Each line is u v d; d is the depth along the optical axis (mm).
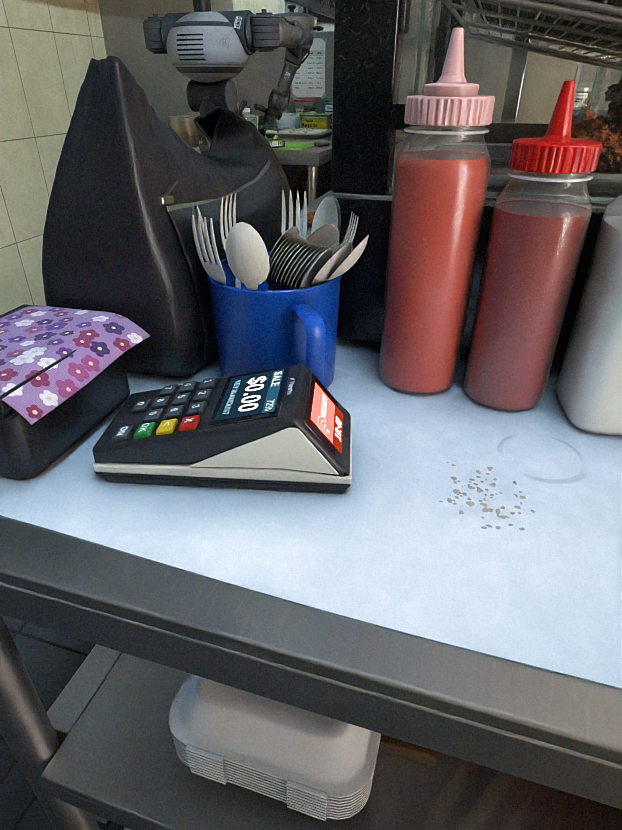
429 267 408
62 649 1202
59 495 358
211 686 469
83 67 1960
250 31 1608
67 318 429
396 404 457
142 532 328
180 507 348
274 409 339
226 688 468
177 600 287
